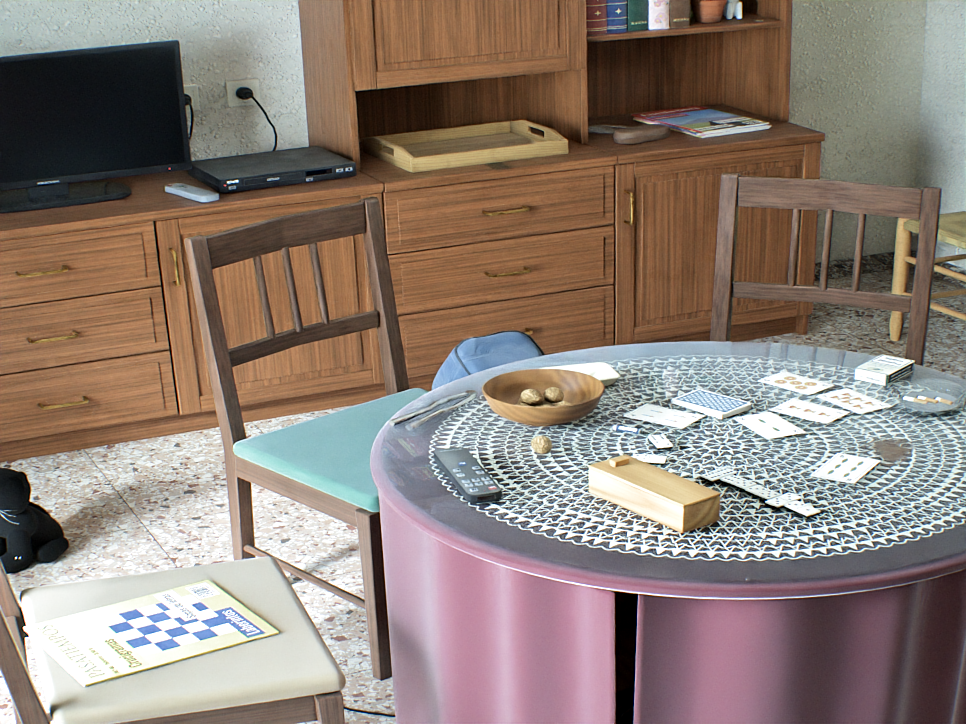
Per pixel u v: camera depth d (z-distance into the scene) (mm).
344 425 3270
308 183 4159
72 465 4117
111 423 4153
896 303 3420
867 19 5023
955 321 4973
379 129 4570
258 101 4405
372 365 4366
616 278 4534
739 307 4740
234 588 2649
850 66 5072
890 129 5230
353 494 2987
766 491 2359
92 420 4130
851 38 5030
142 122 4069
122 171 4104
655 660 2221
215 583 2666
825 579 2136
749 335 4851
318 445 3181
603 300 4543
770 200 3434
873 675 2229
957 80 5054
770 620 2158
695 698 2252
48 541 3625
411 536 2471
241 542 3341
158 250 4016
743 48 4776
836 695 2244
